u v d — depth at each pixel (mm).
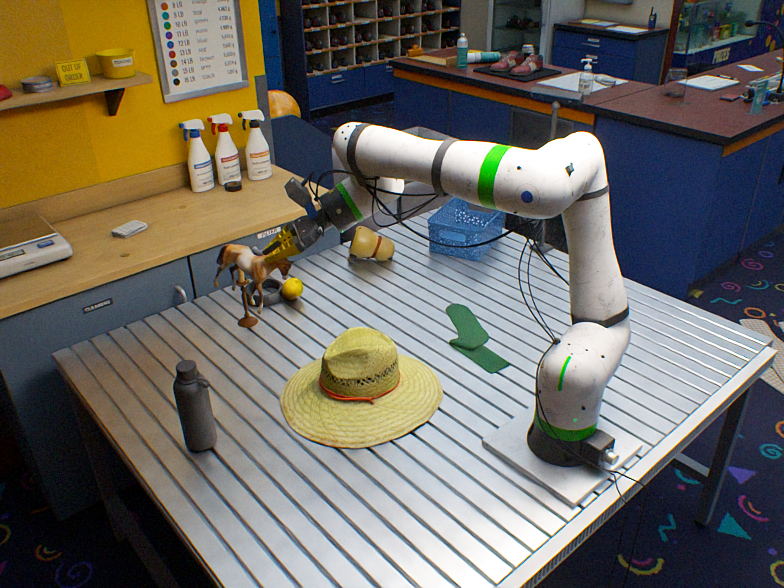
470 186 1282
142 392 1694
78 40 2124
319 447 1516
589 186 1316
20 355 1881
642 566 2105
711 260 3472
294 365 1802
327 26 6215
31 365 1913
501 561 1246
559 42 5888
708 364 1765
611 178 3564
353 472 1448
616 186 3557
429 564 1257
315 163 2965
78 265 1992
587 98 3597
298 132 2846
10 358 1865
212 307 2049
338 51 6693
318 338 1896
